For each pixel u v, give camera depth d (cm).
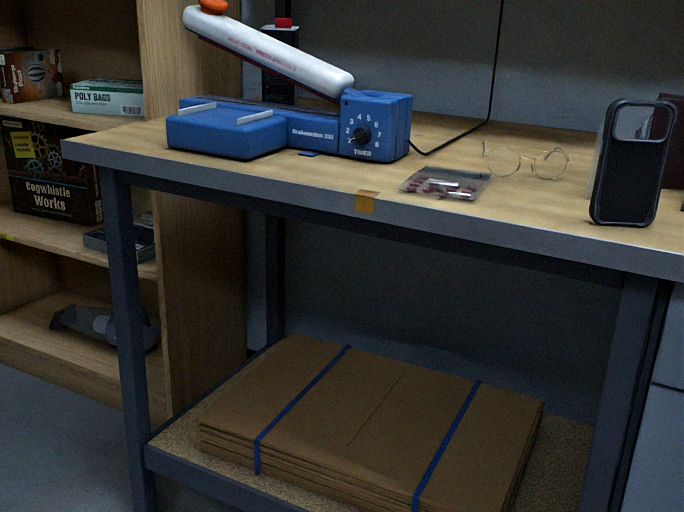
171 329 176.0
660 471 92.9
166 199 164.1
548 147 128.6
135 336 138.6
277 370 161.9
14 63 180.0
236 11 173.3
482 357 175.1
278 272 185.1
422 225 92.9
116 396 196.3
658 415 90.5
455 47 153.1
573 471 145.0
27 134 197.5
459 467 131.8
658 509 94.8
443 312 176.3
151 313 226.1
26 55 182.9
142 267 174.3
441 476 129.2
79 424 191.0
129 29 192.4
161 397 184.5
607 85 141.1
